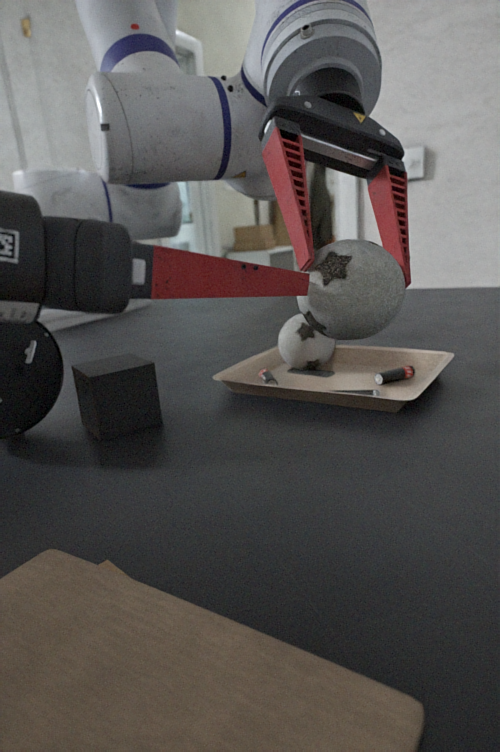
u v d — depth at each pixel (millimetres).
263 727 182
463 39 1471
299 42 394
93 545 311
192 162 518
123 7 533
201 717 188
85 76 1857
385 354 624
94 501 362
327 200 4372
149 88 481
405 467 373
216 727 184
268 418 490
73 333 1032
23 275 209
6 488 394
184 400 563
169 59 524
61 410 565
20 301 215
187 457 420
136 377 475
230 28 3214
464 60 1483
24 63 1736
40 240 211
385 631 229
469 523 301
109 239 196
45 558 290
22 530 334
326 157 409
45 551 297
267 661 209
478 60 1468
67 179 1097
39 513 353
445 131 1554
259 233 3176
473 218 1584
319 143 390
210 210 3121
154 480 386
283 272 289
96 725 188
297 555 285
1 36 1687
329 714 185
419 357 602
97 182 1137
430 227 1648
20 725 191
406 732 177
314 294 328
